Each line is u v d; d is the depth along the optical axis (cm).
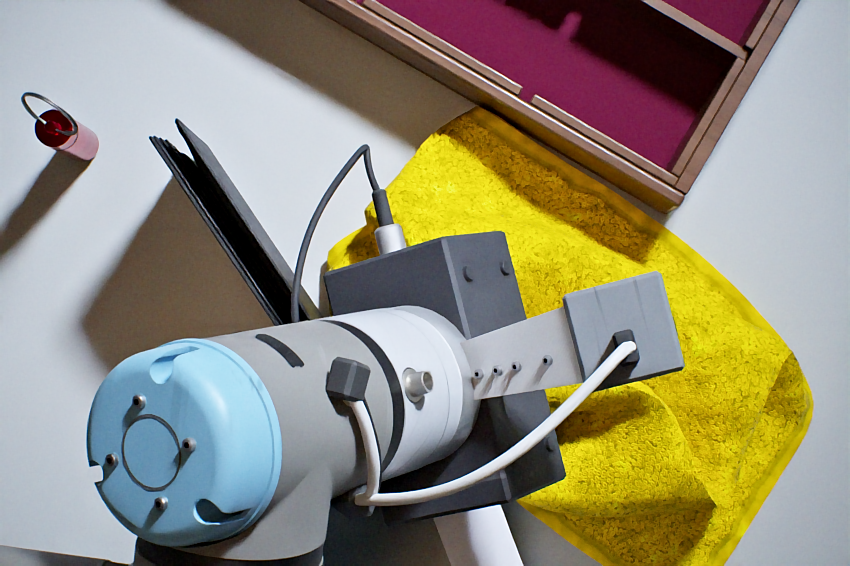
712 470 71.3
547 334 55.4
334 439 50.1
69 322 75.0
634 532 74.2
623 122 74.7
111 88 75.3
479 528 68.6
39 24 75.4
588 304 54.4
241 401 46.6
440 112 75.3
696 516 74.0
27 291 75.1
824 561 74.8
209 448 46.0
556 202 74.7
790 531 74.8
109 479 48.2
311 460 49.2
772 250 75.1
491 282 61.4
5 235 75.1
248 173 75.2
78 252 75.1
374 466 51.7
